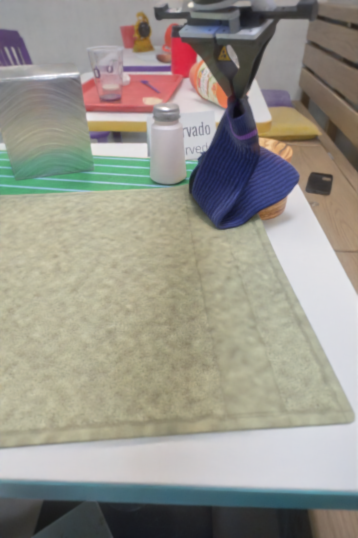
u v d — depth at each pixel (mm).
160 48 1893
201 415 256
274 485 223
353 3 1552
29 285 372
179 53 1192
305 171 1319
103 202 508
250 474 228
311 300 354
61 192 545
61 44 2100
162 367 289
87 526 437
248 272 384
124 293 360
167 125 513
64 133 561
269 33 338
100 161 642
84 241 436
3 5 2009
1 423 254
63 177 589
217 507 869
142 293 360
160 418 255
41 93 522
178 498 232
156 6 386
